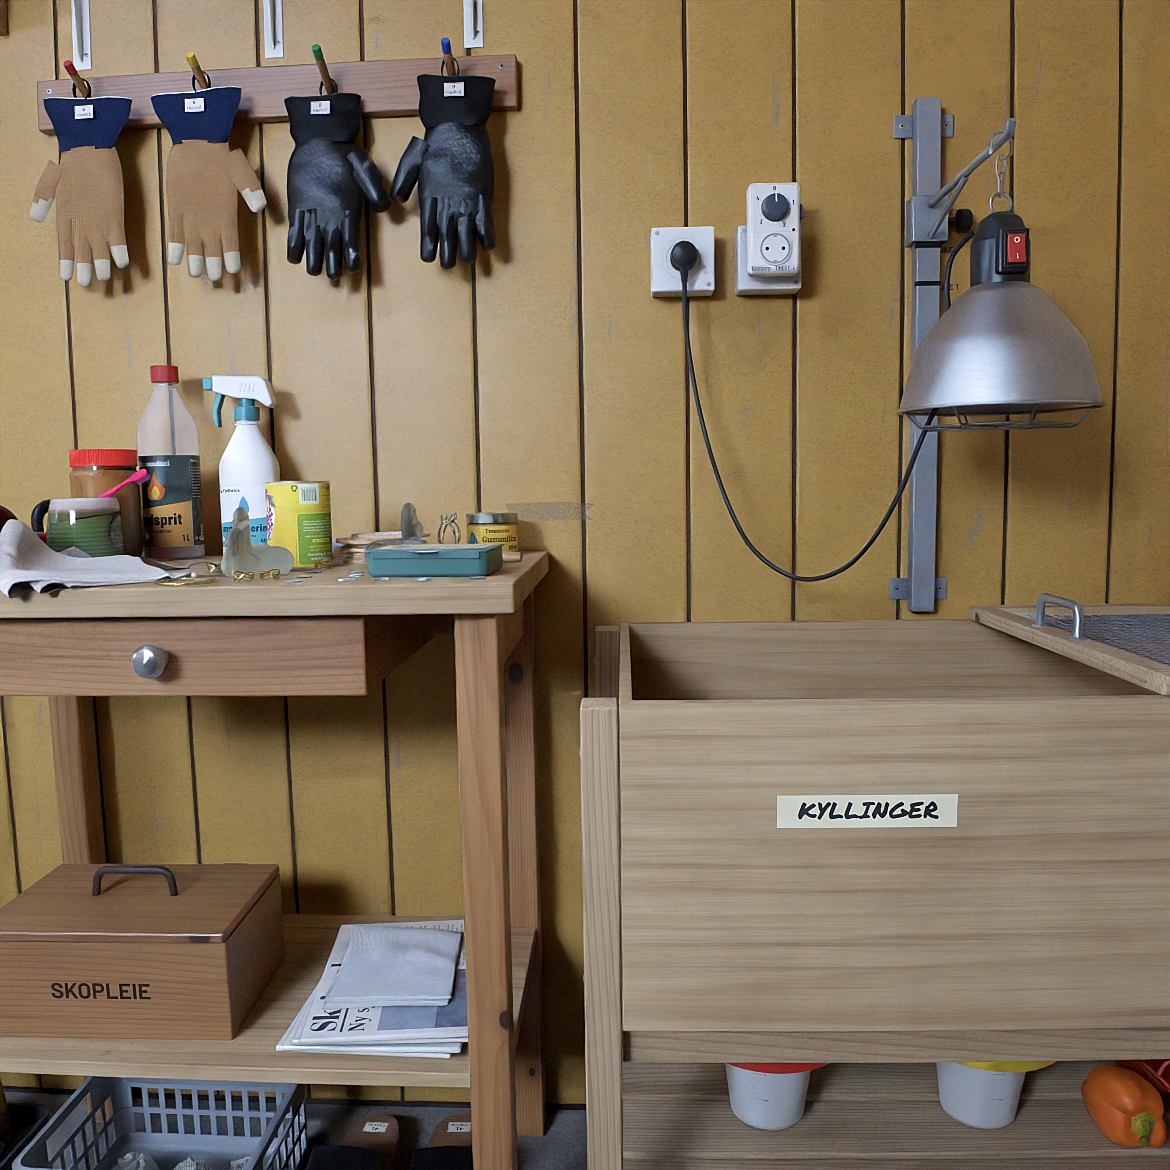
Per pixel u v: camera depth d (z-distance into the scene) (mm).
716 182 1314
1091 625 1198
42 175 1299
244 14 1319
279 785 1437
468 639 966
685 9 1296
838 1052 906
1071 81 1277
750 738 857
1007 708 843
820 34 1287
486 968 1003
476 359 1360
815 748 855
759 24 1289
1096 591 1349
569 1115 1455
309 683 980
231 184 1291
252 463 1299
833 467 1349
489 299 1346
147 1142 1380
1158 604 1301
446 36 1310
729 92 1300
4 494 1408
